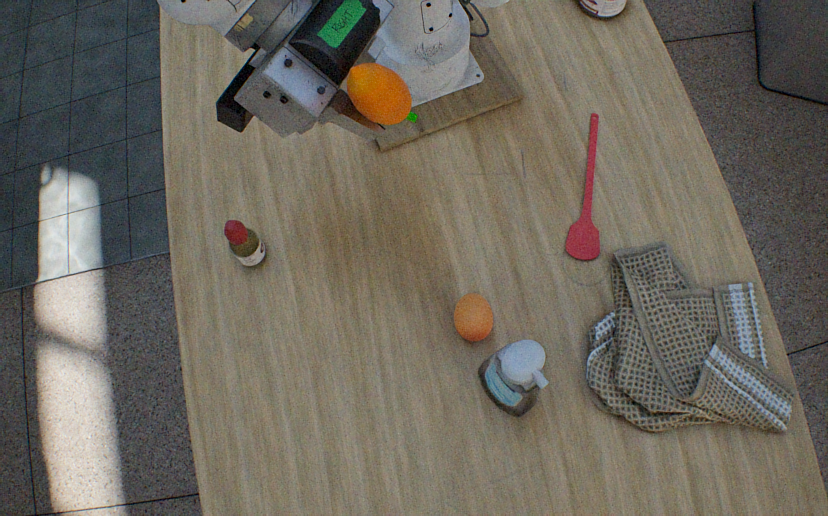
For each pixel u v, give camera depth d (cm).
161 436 157.3
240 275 79.4
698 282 76.5
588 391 72.9
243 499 70.4
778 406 68.6
